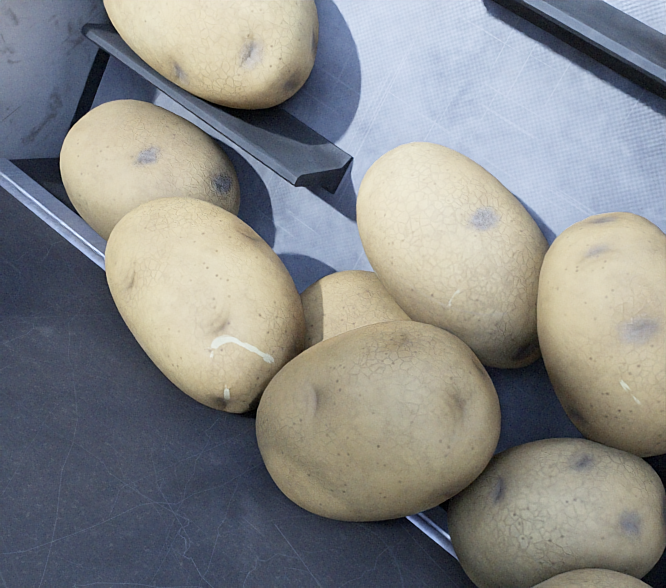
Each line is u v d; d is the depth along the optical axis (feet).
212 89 1.369
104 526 1.078
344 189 1.506
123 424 1.220
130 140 1.461
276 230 1.581
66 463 1.131
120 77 1.686
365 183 1.294
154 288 1.260
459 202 1.213
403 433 1.052
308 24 1.355
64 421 1.185
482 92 1.370
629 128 1.280
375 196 1.260
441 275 1.204
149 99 1.663
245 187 1.597
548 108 1.328
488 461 1.116
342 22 1.459
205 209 1.320
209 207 1.329
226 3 1.304
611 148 1.296
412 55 1.413
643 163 1.279
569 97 1.312
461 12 1.366
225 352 1.224
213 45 1.323
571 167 1.326
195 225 1.290
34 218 1.514
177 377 1.255
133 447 1.194
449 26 1.378
